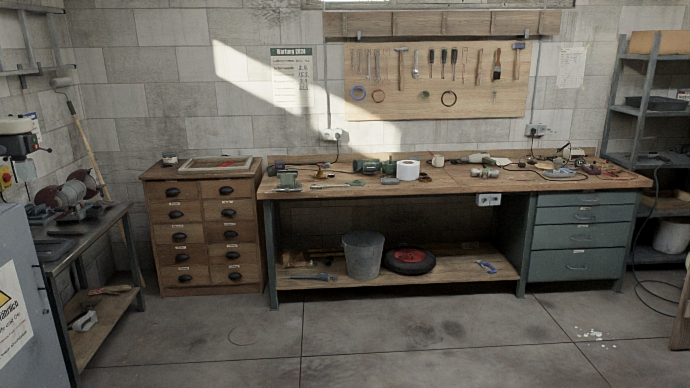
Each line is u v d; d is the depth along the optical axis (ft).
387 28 10.433
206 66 10.769
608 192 10.001
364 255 10.201
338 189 9.493
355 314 10.220
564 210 10.069
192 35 10.524
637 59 11.418
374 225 12.377
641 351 8.917
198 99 10.998
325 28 10.342
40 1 9.309
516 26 10.613
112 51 10.519
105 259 11.707
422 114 11.403
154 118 11.075
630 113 10.792
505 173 10.488
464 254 11.748
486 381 8.182
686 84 11.700
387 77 11.051
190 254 10.619
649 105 10.628
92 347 8.174
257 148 11.489
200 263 10.709
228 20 10.478
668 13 11.098
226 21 10.482
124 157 11.325
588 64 11.374
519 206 10.884
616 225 10.279
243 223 10.461
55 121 9.696
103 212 9.095
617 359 8.703
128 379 8.325
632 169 10.826
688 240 11.839
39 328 6.517
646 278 11.611
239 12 10.440
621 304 10.494
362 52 10.826
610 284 11.348
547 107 11.651
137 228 11.944
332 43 10.790
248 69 10.863
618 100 11.713
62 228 8.332
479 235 12.686
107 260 11.813
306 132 11.436
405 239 12.572
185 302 10.768
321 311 10.347
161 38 10.500
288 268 11.126
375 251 10.251
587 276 10.661
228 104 11.079
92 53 10.509
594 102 11.693
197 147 11.370
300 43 10.742
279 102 11.131
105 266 11.695
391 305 10.551
